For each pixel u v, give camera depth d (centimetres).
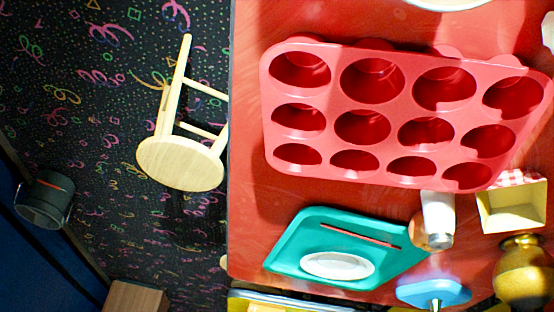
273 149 56.3
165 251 325.1
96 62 158.2
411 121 53.8
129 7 133.5
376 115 53.7
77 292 366.0
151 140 120.5
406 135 52.4
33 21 143.7
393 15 41.9
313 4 42.5
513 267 69.8
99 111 184.8
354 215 74.6
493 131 51.4
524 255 70.1
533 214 64.7
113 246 340.1
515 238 75.3
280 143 55.0
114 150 210.8
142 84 165.1
